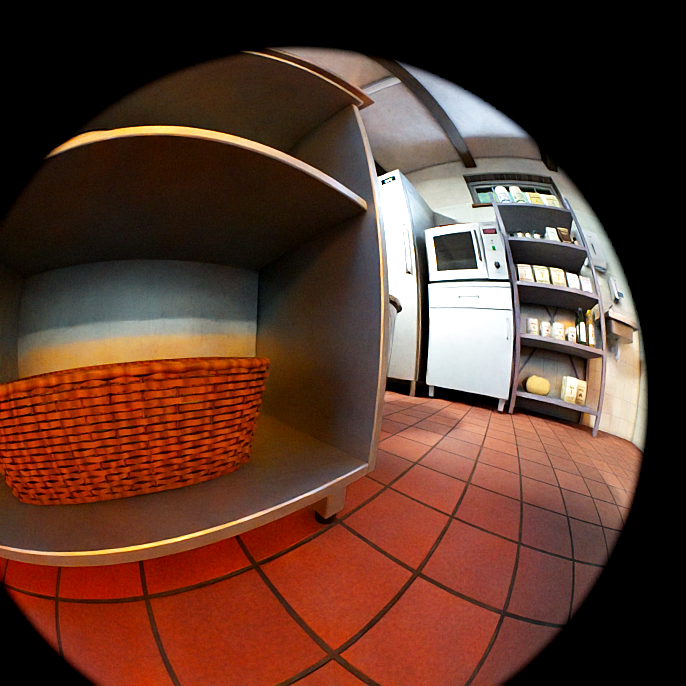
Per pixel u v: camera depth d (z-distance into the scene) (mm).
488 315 902
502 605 80
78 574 99
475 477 376
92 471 124
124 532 112
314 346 328
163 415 156
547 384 727
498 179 594
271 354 440
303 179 153
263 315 454
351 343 268
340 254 257
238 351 471
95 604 77
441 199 1212
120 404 129
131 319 313
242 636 115
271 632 124
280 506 182
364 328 248
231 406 198
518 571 111
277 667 83
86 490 118
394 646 94
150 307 332
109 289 266
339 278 267
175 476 181
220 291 413
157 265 315
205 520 151
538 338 713
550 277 539
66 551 62
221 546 238
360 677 66
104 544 91
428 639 89
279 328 405
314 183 160
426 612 124
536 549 123
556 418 780
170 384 150
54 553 52
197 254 329
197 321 399
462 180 901
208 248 312
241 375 193
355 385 271
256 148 102
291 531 280
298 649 105
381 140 921
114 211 127
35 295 145
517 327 832
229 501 181
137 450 149
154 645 70
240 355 475
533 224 498
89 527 99
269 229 269
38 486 79
